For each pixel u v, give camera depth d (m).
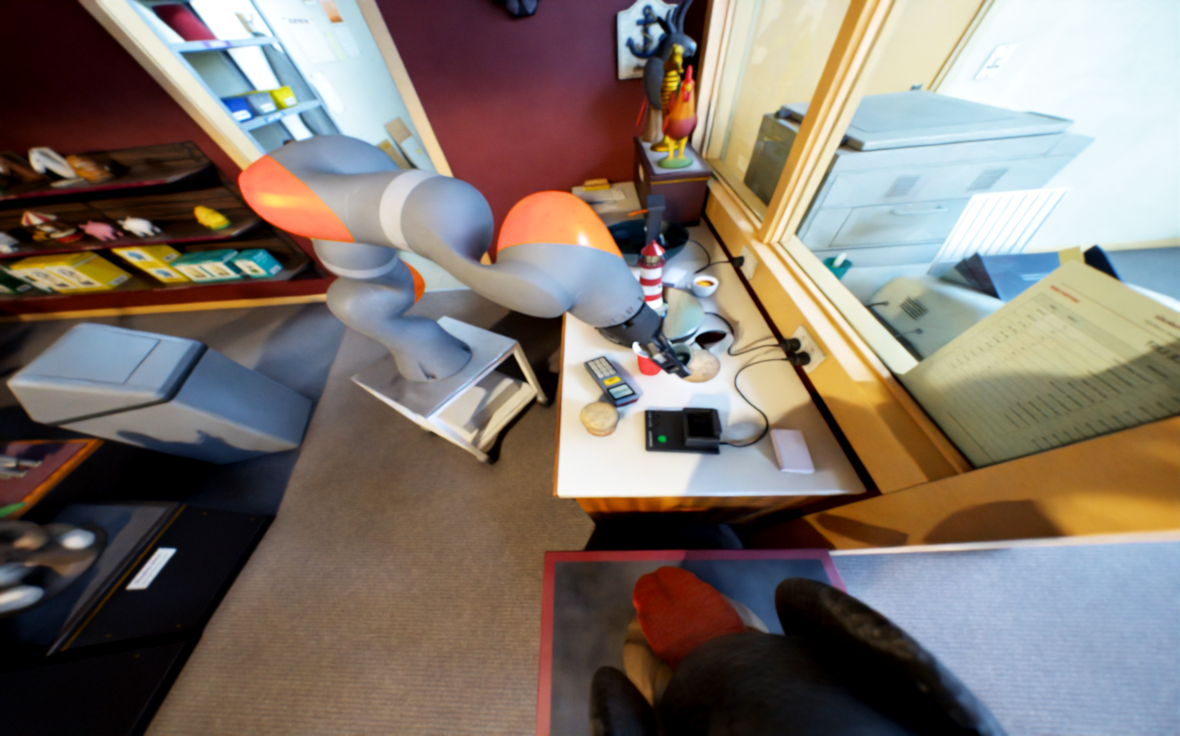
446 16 1.233
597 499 0.726
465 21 1.244
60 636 0.861
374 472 1.510
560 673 0.591
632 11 1.204
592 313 0.427
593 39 1.285
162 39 1.414
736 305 0.965
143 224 1.801
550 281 0.356
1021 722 0.846
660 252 0.720
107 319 2.696
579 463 0.671
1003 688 0.888
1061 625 0.961
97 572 0.964
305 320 2.418
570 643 0.618
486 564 1.209
